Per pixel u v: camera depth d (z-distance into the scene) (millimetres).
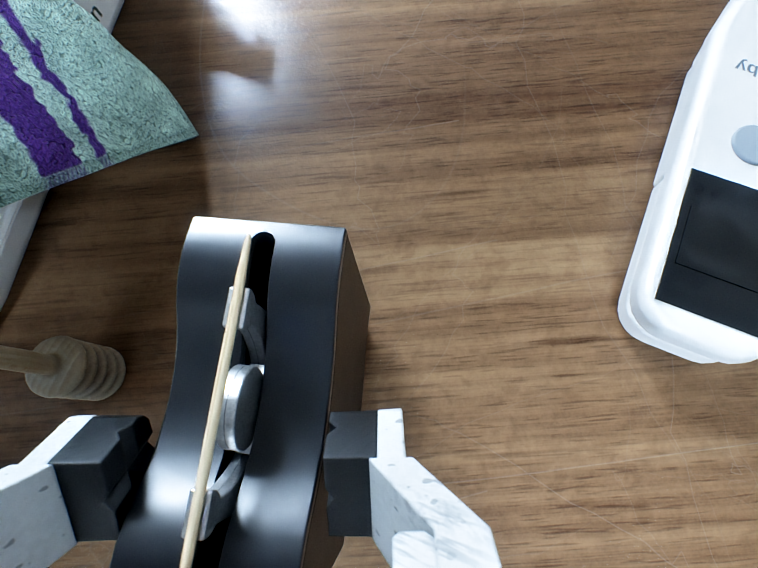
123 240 194
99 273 191
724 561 152
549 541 156
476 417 168
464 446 166
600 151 195
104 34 164
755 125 162
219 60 217
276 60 216
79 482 83
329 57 214
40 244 196
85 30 157
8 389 179
